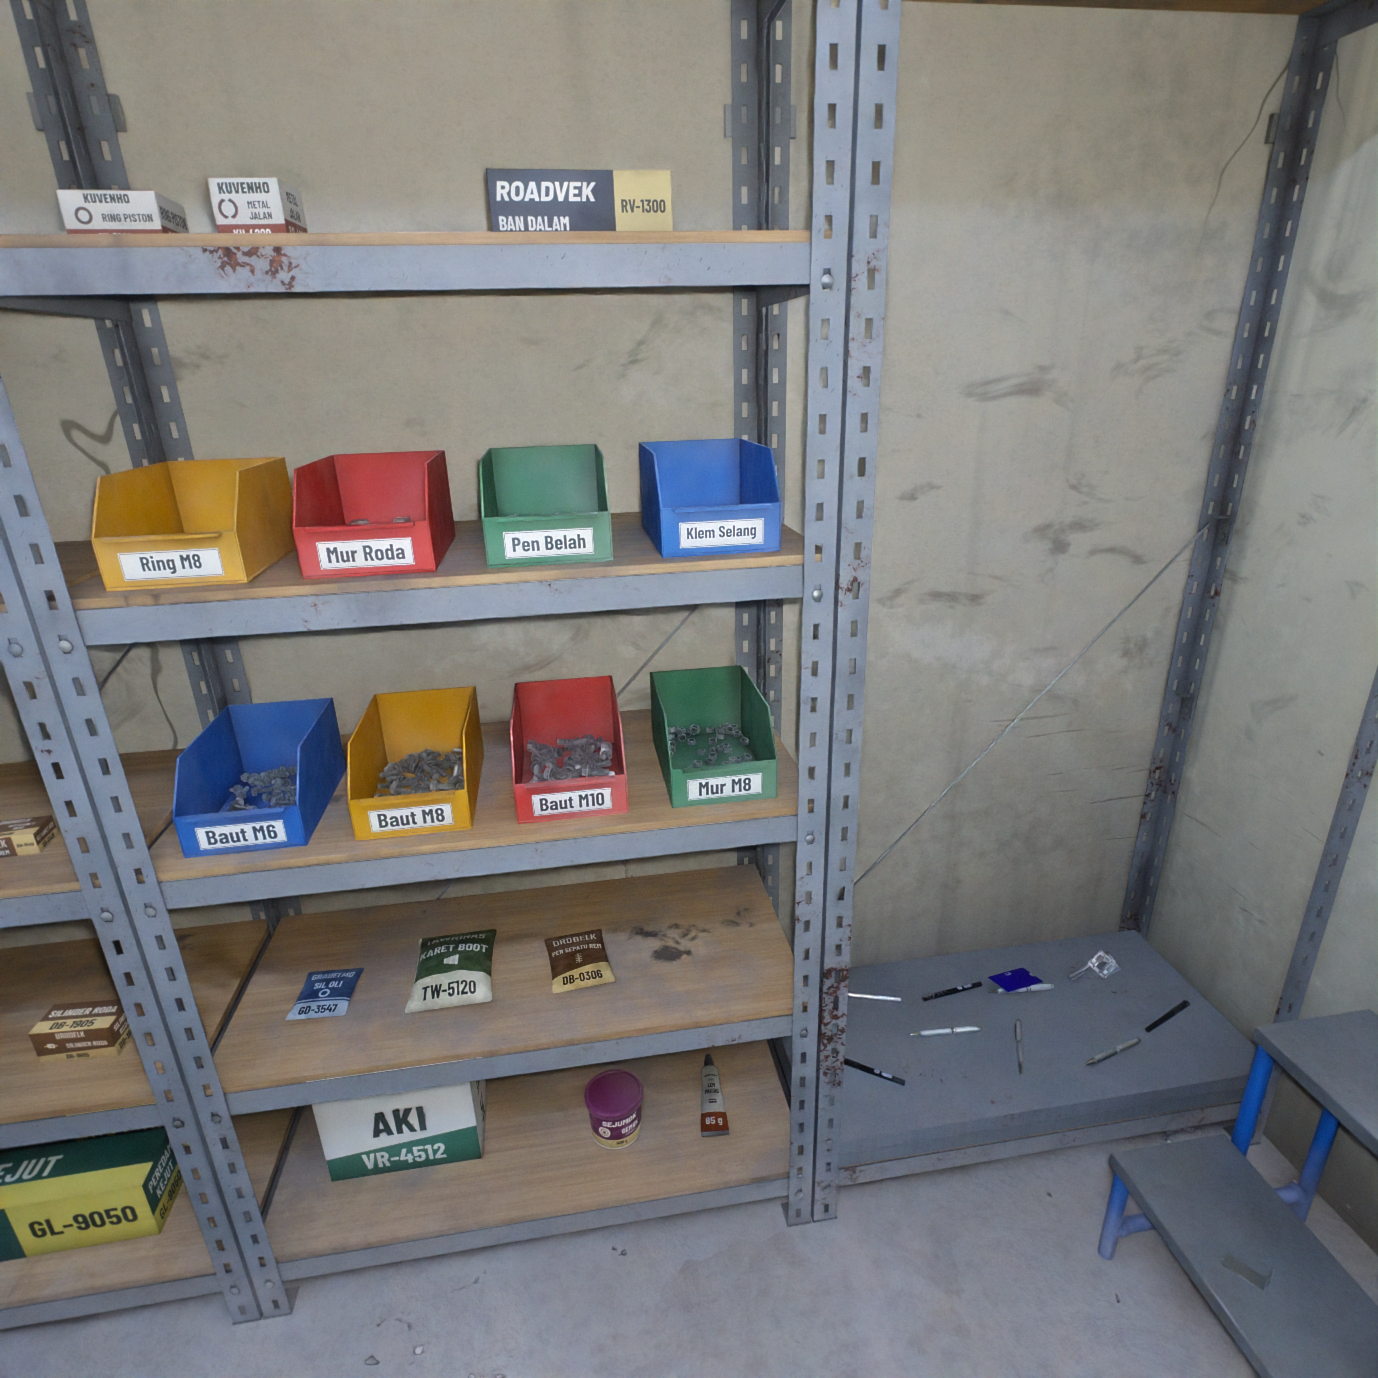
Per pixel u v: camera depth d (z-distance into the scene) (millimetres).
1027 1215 1443
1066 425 1436
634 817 1124
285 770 1237
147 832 1122
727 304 1280
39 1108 1128
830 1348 1256
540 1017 1263
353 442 1266
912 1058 1544
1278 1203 1222
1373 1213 1362
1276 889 1501
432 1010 1283
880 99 846
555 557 995
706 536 1014
